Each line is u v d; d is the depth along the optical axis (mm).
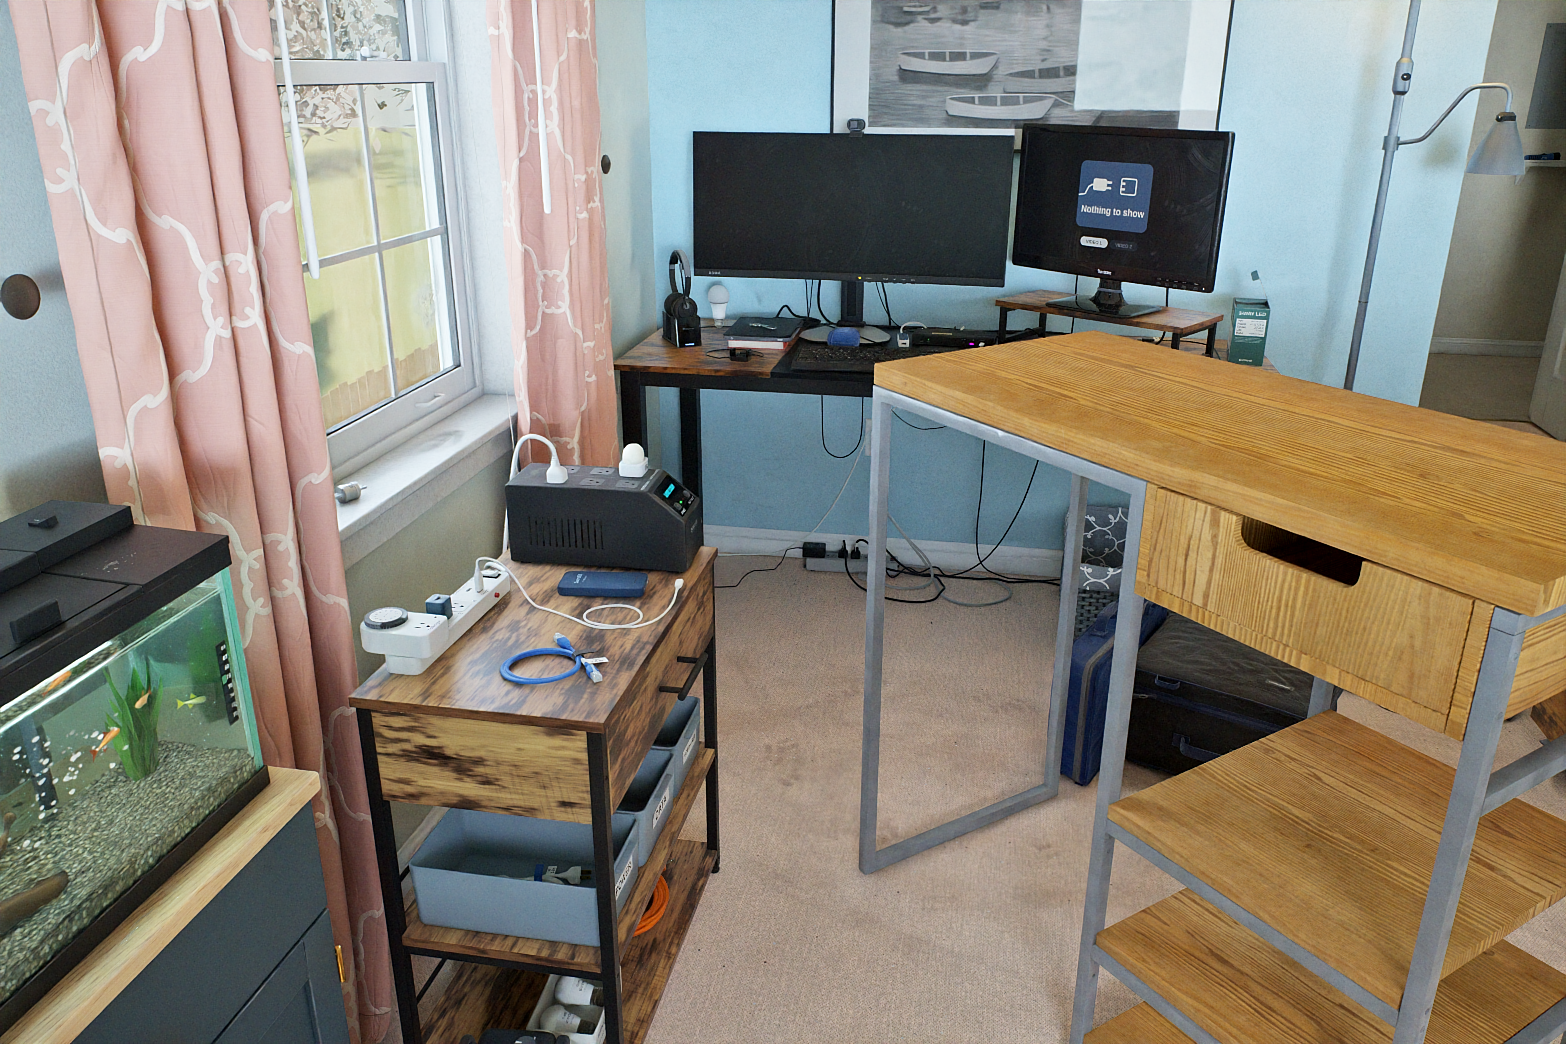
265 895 1148
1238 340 2920
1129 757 2609
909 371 1873
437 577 2270
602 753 1522
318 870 1238
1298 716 2362
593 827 1564
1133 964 1681
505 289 2515
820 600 3428
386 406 2224
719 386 2907
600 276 2695
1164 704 2523
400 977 1723
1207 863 1534
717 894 2208
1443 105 2980
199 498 1413
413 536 2165
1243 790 1690
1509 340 6364
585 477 1960
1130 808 1648
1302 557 1574
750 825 2409
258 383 1427
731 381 2897
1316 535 1298
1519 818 1629
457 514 2336
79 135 1159
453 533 2324
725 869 2276
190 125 1278
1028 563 3593
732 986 1987
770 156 3098
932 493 3586
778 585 3526
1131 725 2587
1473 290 6316
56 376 1326
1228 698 2440
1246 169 3115
